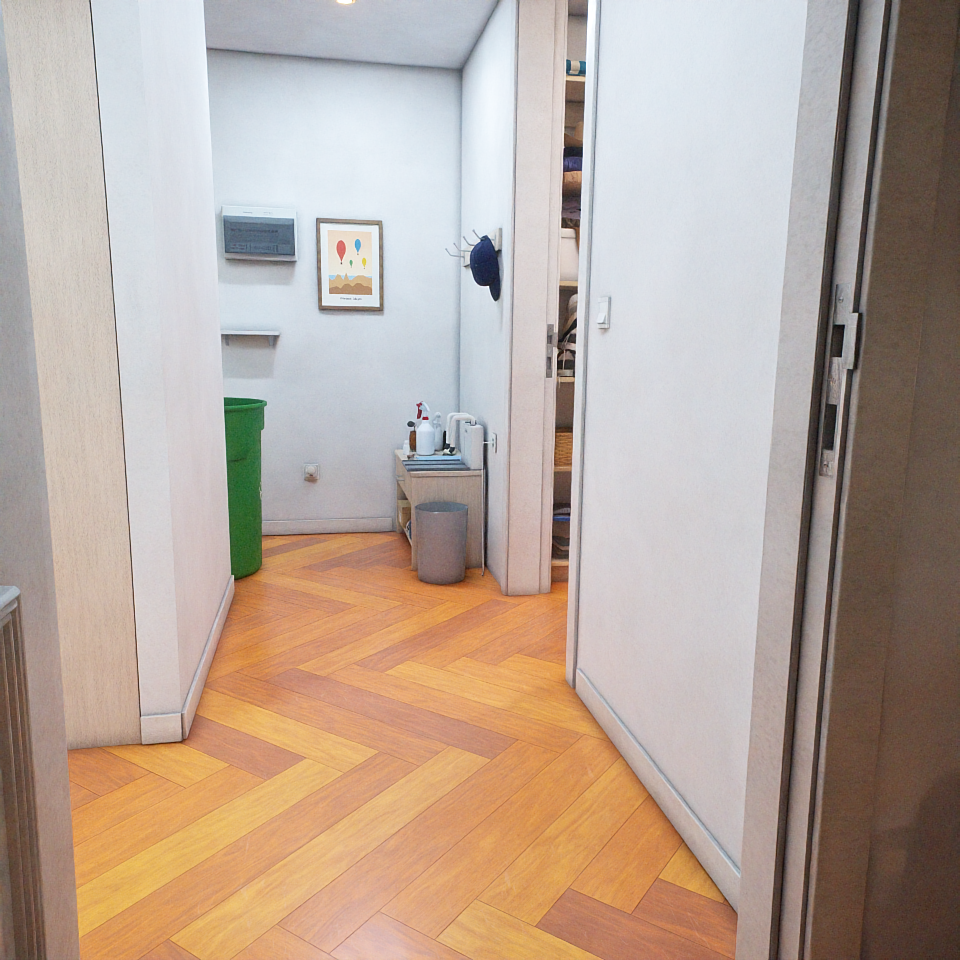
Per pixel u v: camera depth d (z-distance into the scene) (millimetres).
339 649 2888
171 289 2217
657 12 1885
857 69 887
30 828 674
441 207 4404
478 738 2259
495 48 3517
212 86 4095
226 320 4295
